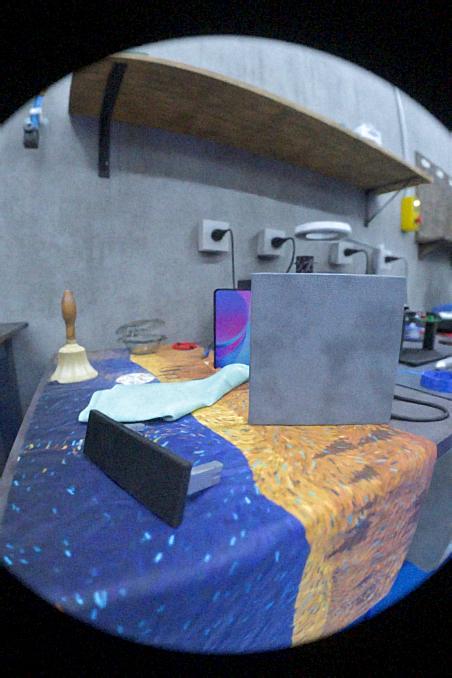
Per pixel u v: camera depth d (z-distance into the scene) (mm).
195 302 863
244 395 404
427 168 1350
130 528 164
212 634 145
